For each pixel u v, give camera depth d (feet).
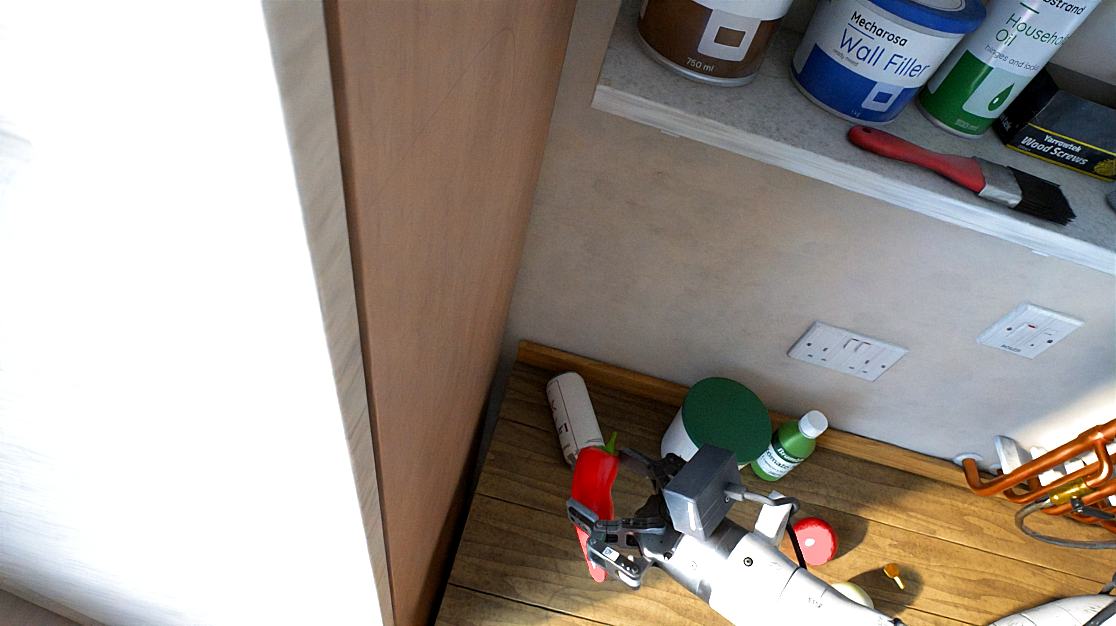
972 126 1.580
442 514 2.461
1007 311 2.484
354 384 0.620
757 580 1.600
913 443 3.357
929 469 3.413
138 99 0.340
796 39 1.751
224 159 0.364
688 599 2.754
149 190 0.399
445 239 0.856
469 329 1.497
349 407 0.625
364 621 1.533
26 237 0.501
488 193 1.148
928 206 1.426
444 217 0.805
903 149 1.416
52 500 1.230
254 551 1.236
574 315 3.039
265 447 0.720
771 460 3.089
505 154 1.228
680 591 2.768
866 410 3.200
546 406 3.207
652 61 1.469
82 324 0.603
